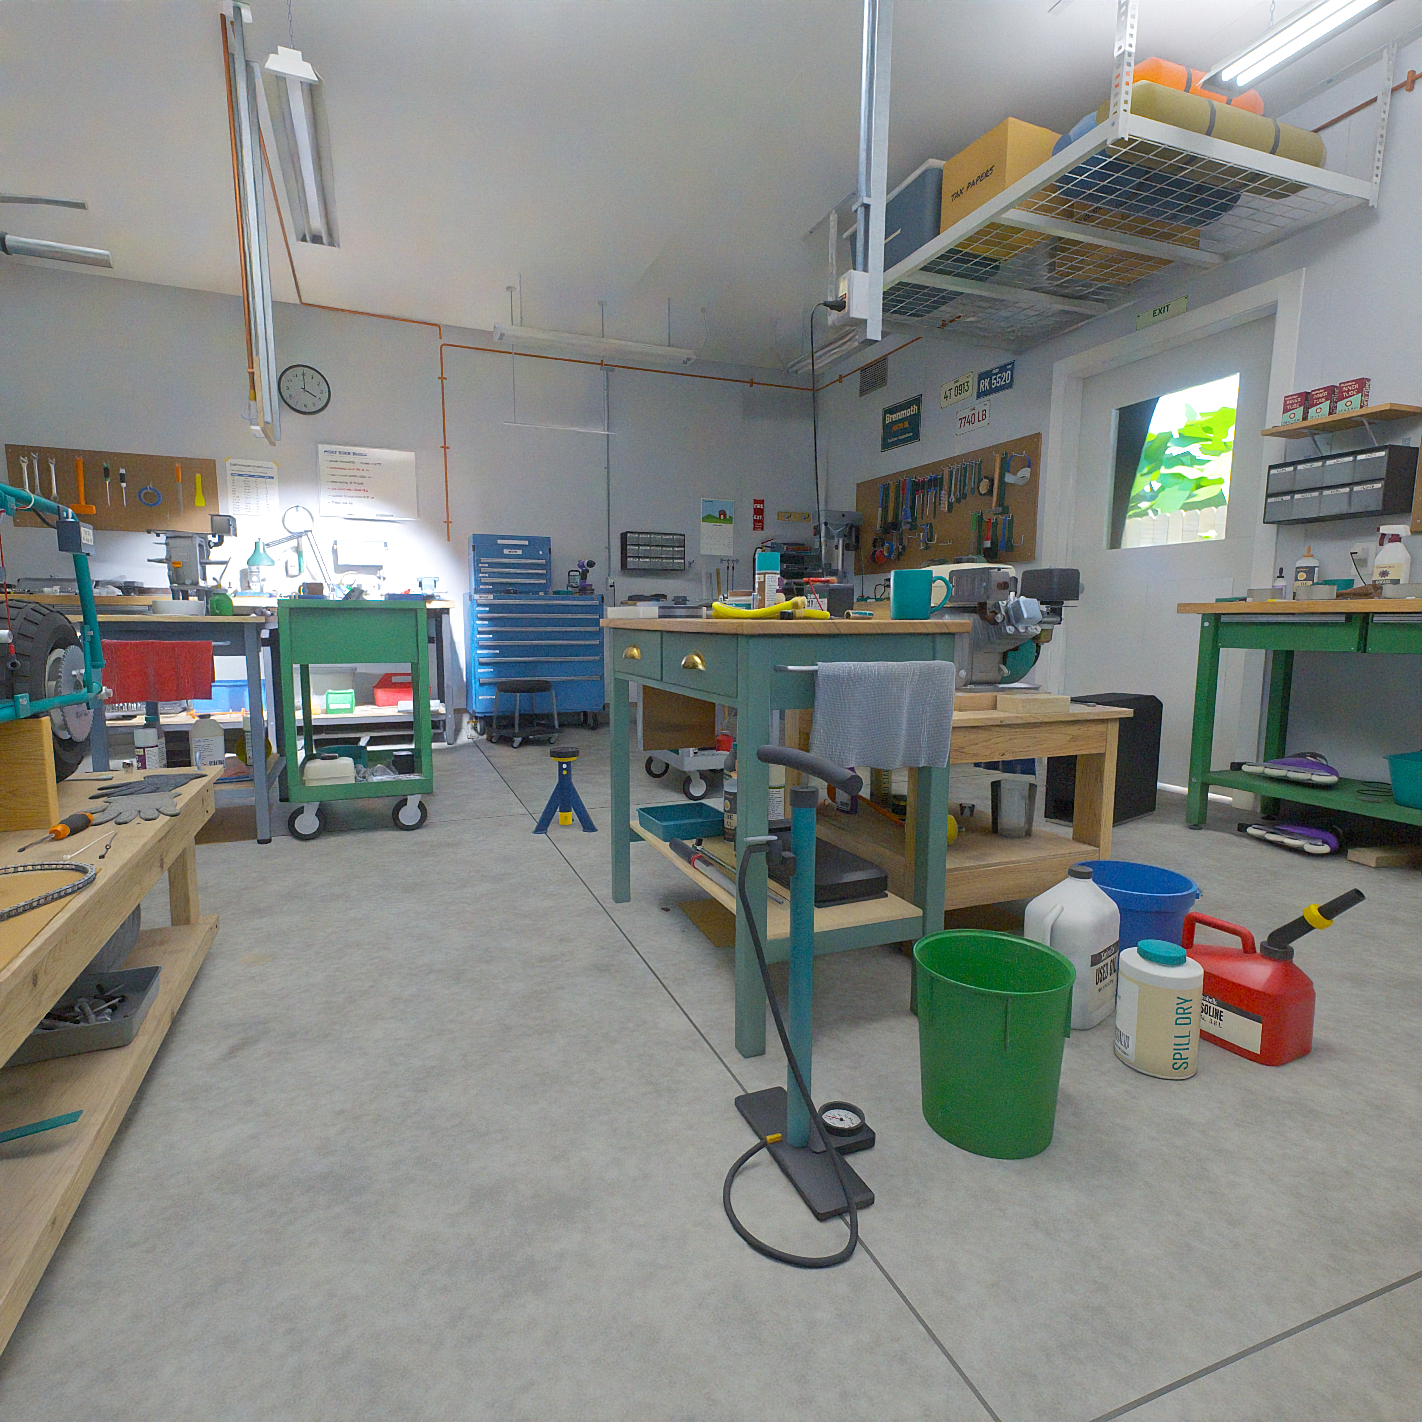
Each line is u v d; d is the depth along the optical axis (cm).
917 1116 132.2
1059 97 311.1
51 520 481.0
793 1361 89.3
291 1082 141.7
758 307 515.1
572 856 273.5
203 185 377.4
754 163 353.8
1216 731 366.8
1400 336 290.7
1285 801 330.3
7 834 133.0
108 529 491.3
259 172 299.8
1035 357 444.0
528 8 266.6
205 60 294.1
